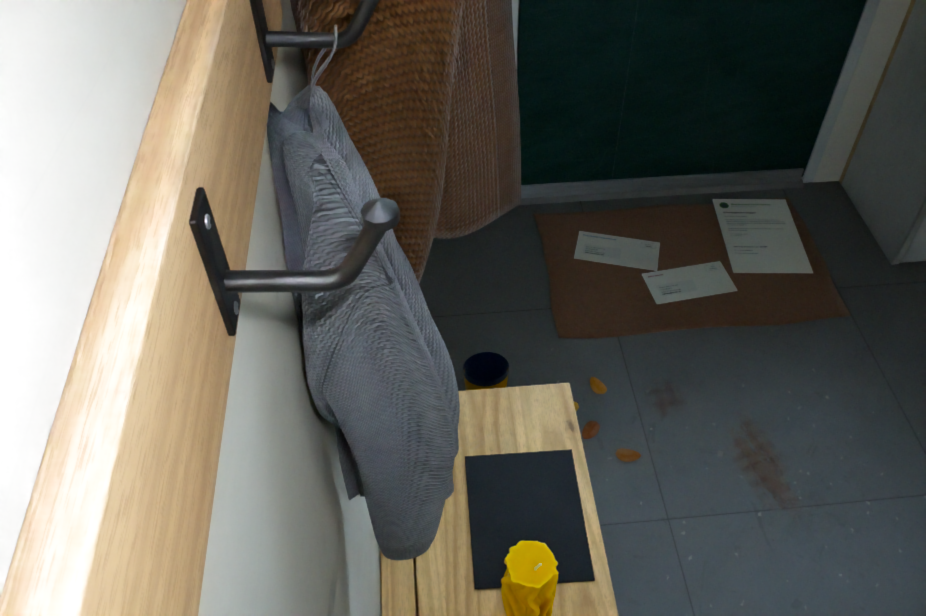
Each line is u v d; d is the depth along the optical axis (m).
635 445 1.758
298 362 0.555
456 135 0.687
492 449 1.220
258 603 0.385
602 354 1.932
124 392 0.194
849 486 1.681
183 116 0.271
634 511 1.651
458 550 1.110
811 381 1.868
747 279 2.086
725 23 1.955
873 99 2.147
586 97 2.081
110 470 0.180
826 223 2.237
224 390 0.283
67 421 0.187
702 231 2.212
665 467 1.720
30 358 0.182
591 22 1.925
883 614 1.496
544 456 1.206
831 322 1.990
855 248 2.168
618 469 1.718
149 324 0.211
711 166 2.284
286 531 0.468
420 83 0.593
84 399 0.192
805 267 2.108
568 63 2.003
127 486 0.188
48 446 0.183
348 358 0.517
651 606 1.516
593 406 1.830
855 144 2.255
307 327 0.501
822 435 1.767
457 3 0.563
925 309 2.015
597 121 2.139
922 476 1.693
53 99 0.203
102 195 0.231
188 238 0.252
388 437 0.580
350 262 0.279
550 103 2.085
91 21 0.231
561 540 1.114
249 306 0.415
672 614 1.505
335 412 0.538
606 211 2.274
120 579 0.180
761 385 1.862
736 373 1.887
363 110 0.599
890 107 2.071
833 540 1.599
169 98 0.279
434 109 0.611
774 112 2.163
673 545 1.599
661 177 2.292
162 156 0.256
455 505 1.157
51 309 0.194
